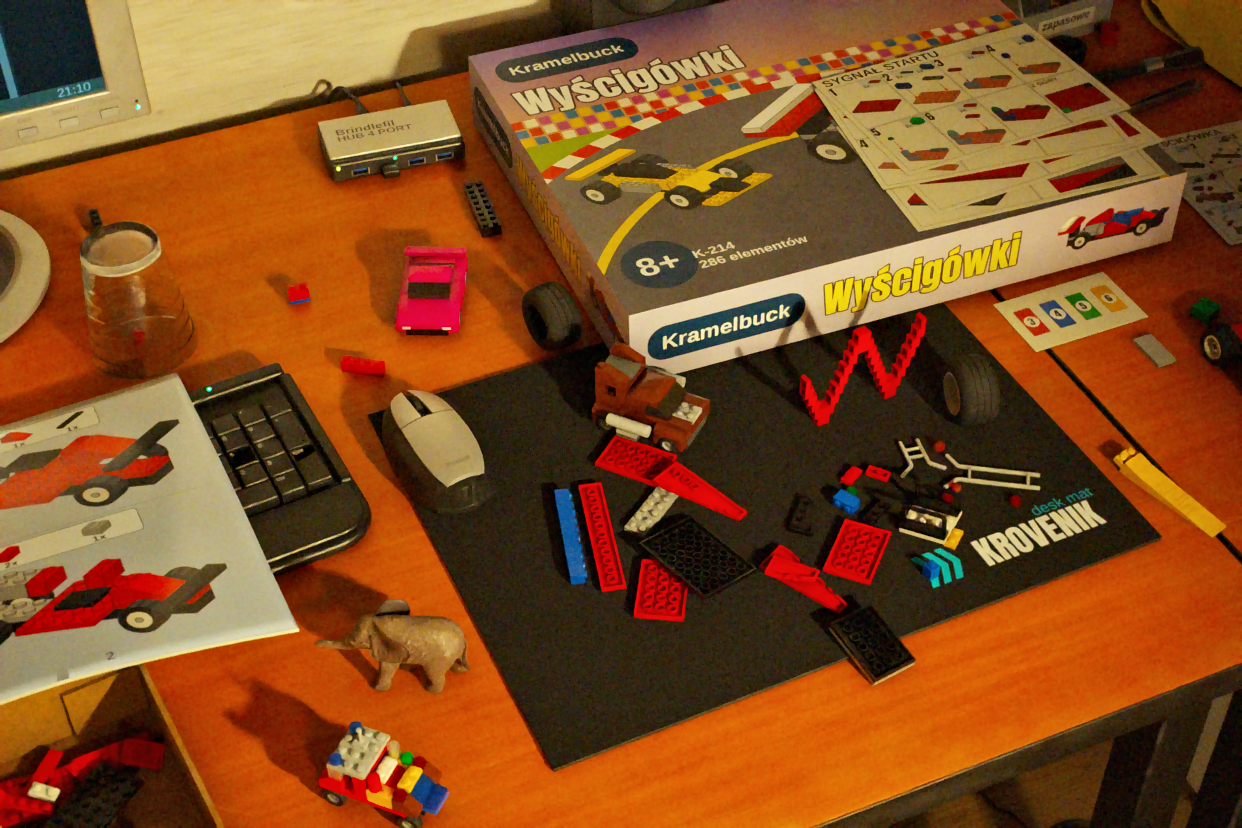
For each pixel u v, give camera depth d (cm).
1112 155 138.8
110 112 132.5
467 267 139.7
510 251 142.8
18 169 154.8
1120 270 140.1
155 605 108.8
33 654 105.3
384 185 149.6
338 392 130.8
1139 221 138.8
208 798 98.4
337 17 157.8
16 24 125.7
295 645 113.4
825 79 147.4
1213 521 120.0
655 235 132.4
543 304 130.5
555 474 123.9
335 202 147.9
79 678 103.7
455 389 130.4
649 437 126.5
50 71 129.0
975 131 141.4
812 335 133.5
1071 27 164.0
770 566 116.2
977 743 107.2
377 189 149.2
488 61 150.7
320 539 117.9
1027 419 127.3
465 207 147.2
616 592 115.9
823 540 119.0
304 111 157.9
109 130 155.9
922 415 127.8
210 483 119.0
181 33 152.8
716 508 120.4
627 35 153.5
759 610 114.6
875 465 124.1
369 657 112.6
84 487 119.0
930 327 134.8
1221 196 146.7
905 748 107.0
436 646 107.5
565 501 120.9
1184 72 160.7
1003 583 116.0
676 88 147.1
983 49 150.4
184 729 108.7
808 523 119.7
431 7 160.9
